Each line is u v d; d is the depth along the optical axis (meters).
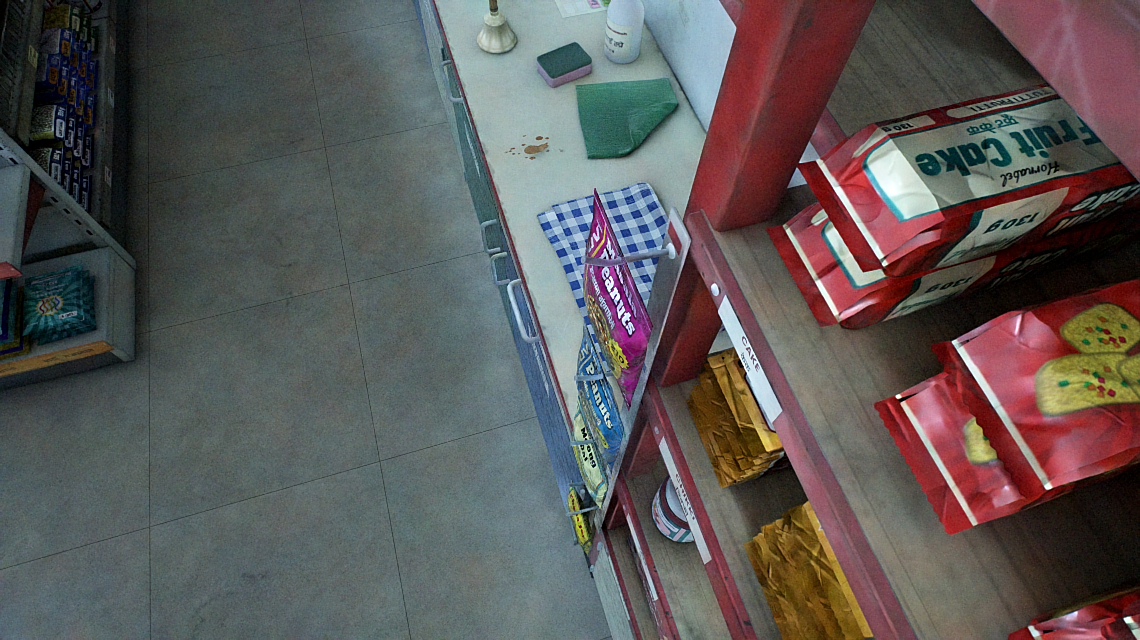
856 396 0.339
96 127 2.121
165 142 2.333
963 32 0.480
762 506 0.549
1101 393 0.230
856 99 0.444
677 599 0.809
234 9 2.686
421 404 1.877
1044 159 0.282
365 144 2.347
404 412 1.864
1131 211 0.319
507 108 1.261
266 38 2.606
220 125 2.377
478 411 1.870
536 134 1.230
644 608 1.124
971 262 0.323
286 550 1.678
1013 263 0.334
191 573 1.647
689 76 1.257
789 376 0.344
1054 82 0.153
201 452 1.796
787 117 0.313
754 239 0.386
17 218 1.552
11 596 1.613
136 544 1.678
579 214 1.137
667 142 1.227
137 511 1.717
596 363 0.595
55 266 1.911
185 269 2.079
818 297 0.336
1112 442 0.226
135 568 1.650
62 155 1.883
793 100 0.304
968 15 0.489
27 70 1.757
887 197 0.284
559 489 1.665
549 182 1.175
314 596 1.628
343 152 2.327
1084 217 0.306
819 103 0.311
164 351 1.940
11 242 1.518
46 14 2.197
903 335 0.357
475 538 1.702
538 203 1.151
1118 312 0.246
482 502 1.747
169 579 1.640
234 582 1.639
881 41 0.473
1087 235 0.337
